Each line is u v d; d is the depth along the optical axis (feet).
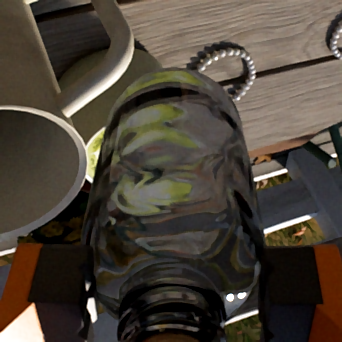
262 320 0.387
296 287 0.359
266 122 2.000
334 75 1.937
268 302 0.359
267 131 2.040
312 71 1.884
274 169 6.819
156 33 1.554
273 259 0.378
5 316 0.344
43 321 0.366
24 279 0.370
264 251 0.386
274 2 1.608
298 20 1.691
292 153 6.637
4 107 0.881
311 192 6.380
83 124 1.432
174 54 1.632
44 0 1.359
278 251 0.384
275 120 2.009
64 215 4.688
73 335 0.373
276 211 6.295
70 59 1.520
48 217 1.123
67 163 1.108
